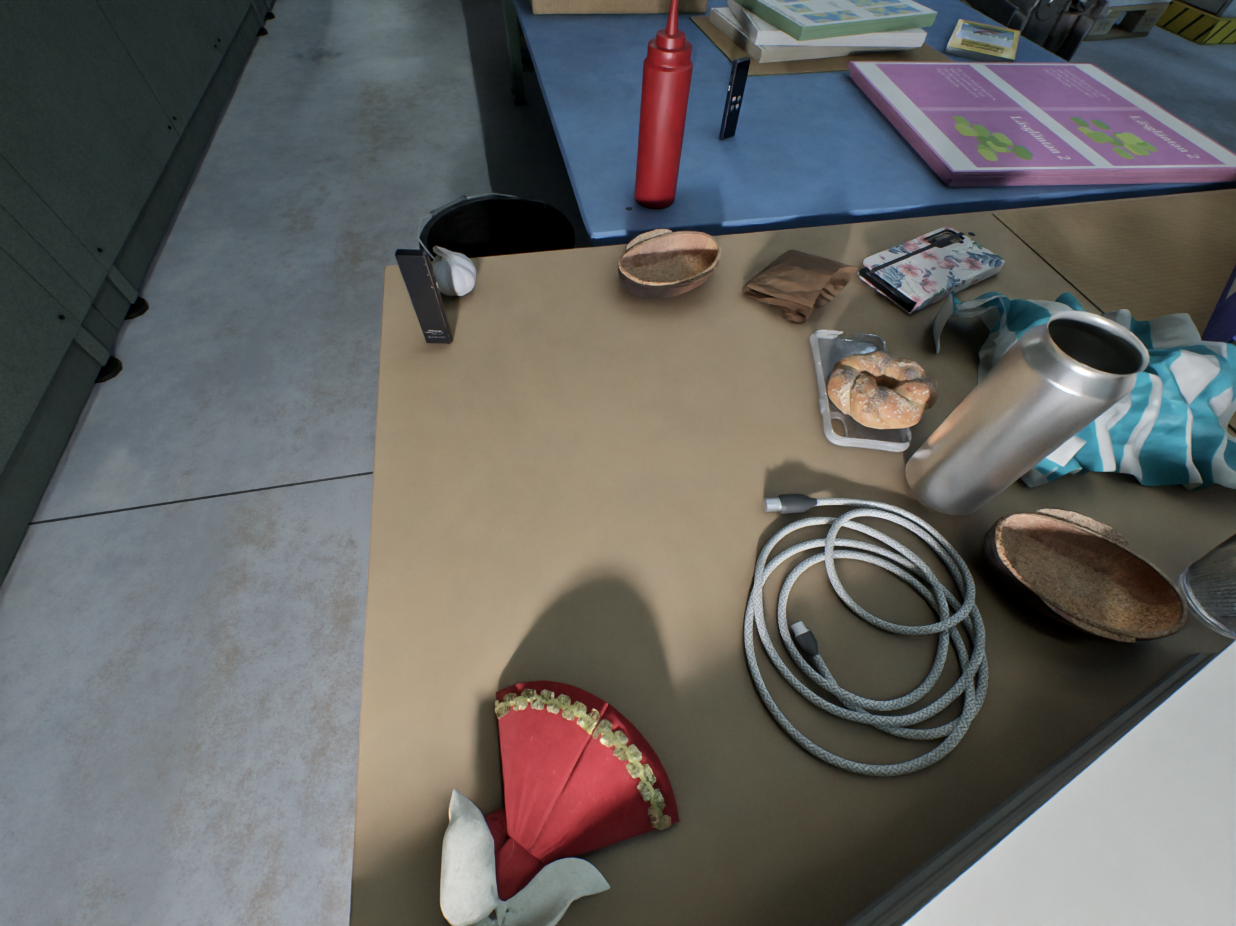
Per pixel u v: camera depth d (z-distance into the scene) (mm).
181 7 1696
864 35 974
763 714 338
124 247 1285
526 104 2069
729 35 1039
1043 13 1253
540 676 345
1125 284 623
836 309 576
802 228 665
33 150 1058
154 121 1462
